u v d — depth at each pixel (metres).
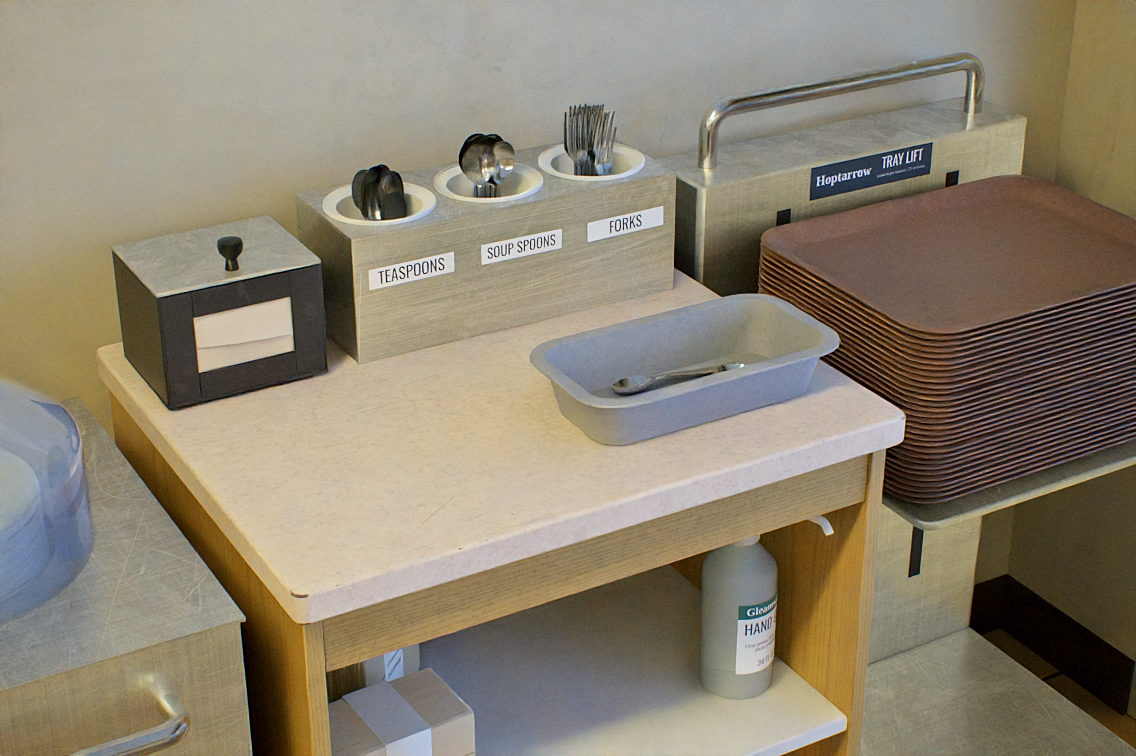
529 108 2.350
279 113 2.180
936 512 2.201
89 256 2.130
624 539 1.896
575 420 1.969
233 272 1.988
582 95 2.383
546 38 2.323
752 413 2.005
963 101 2.632
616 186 2.194
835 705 2.206
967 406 2.139
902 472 2.181
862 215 2.405
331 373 2.090
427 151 2.300
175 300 1.952
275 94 2.168
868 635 2.142
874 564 2.099
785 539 2.219
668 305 2.255
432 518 1.810
